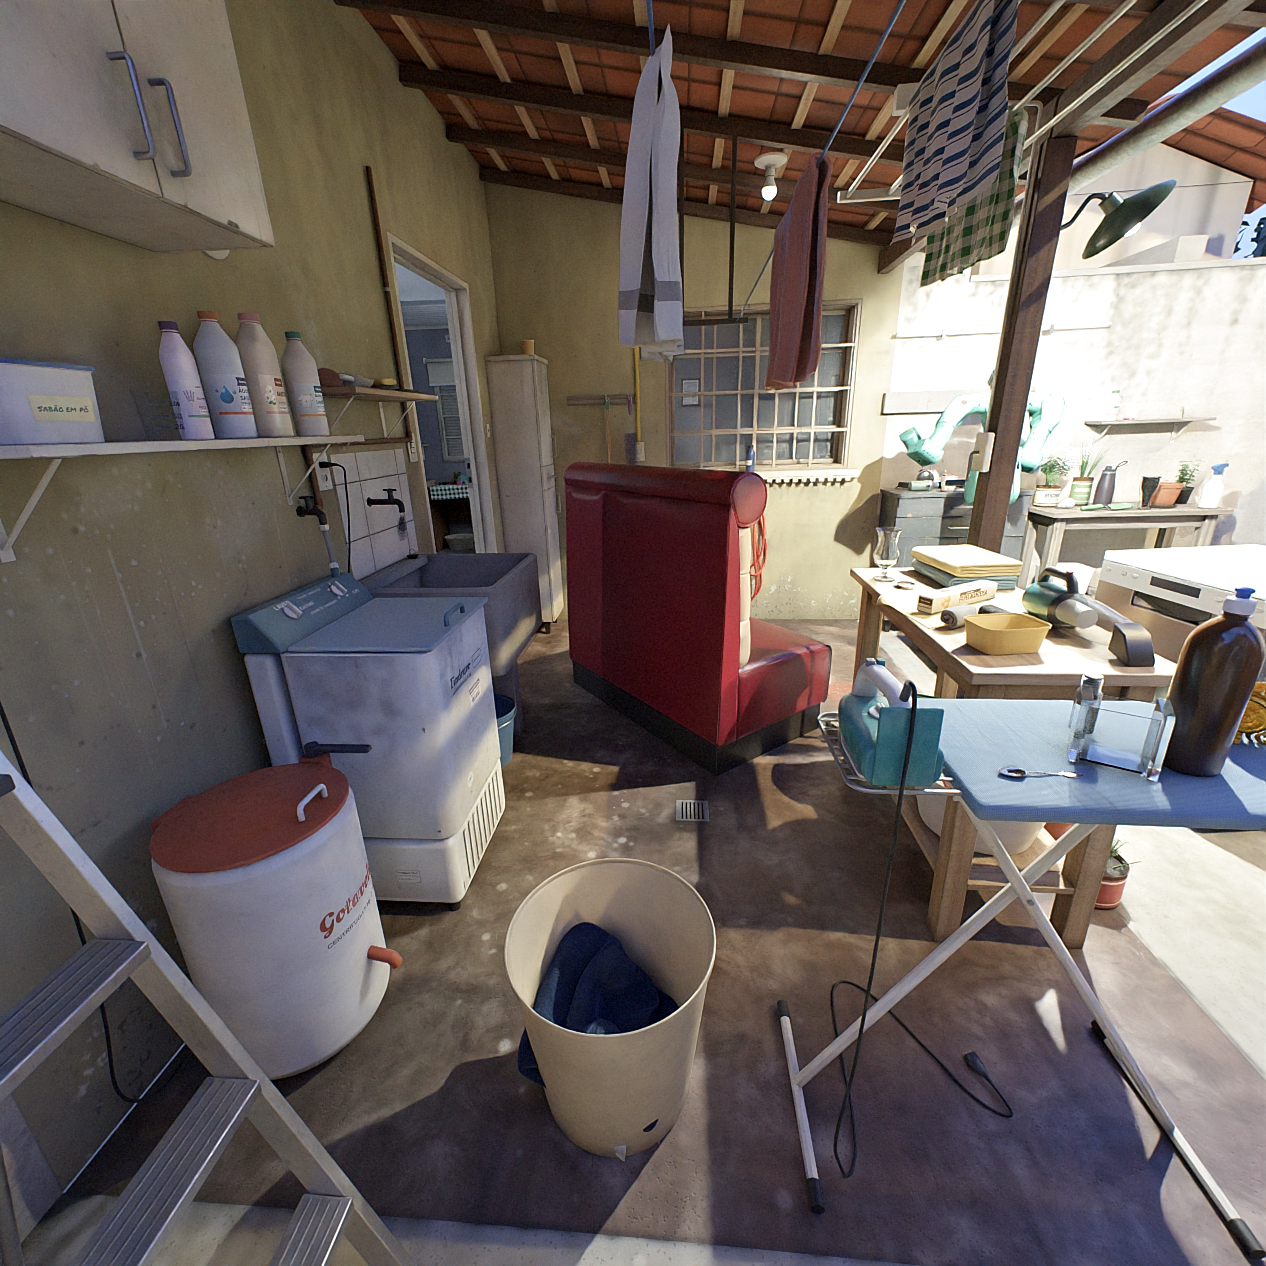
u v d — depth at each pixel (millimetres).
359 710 1509
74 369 984
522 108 2622
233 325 1544
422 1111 1237
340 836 1245
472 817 1781
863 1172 1118
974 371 3598
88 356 1173
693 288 3573
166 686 1342
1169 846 1922
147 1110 1261
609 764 2468
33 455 875
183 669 1387
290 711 1555
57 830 722
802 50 1949
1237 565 2000
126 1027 1253
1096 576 3938
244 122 1214
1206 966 1511
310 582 1853
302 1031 1246
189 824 1199
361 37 2171
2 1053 627
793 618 4203
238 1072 830
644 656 2612
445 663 1555
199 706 1432
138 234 1202
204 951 1145
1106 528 3498
